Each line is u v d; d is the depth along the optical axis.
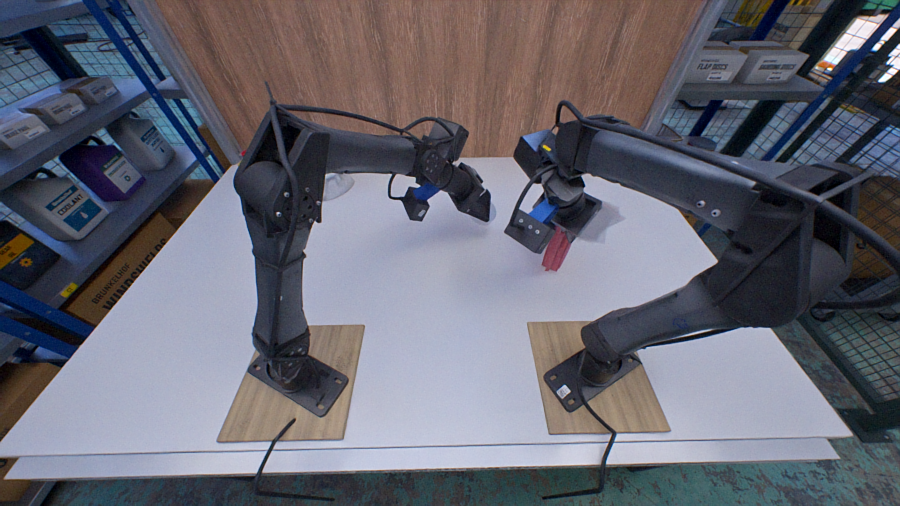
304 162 0.330
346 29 0.797
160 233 1.408
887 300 0.218
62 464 0.487
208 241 0.811
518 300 0.693
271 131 0.366
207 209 0.898
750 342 0.628
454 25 0.795
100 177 1.235
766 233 0.231
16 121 0.978
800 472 1.103
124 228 1.219
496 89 0.918
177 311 0.670
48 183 1.078
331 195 0.922
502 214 0.889
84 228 1.178
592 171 0.376
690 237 0.830
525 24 0.796
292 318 0.447
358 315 0.666
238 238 0.819
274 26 0.789
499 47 0.835
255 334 0.464
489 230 0.844
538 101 0.948
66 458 0.493
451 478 1.086
